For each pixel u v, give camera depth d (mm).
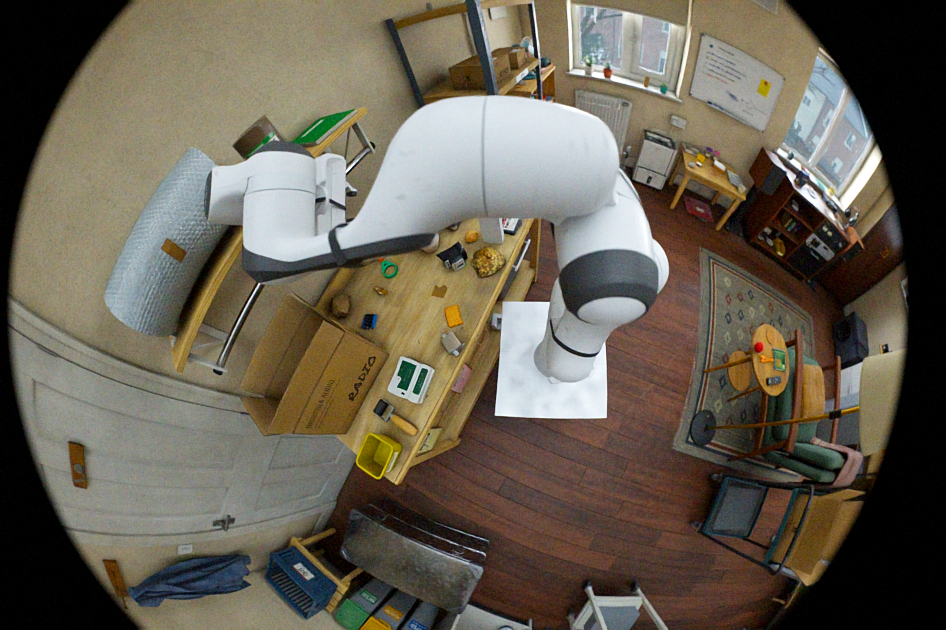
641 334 1422
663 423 1160
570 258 215
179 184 238
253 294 489
